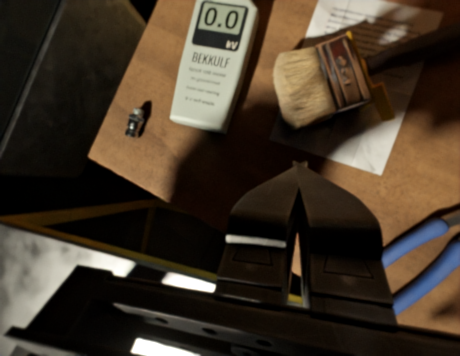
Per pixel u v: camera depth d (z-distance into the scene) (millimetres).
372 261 64
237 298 63
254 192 92
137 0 848
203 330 64
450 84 238
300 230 109
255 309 61
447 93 238
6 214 1434
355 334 53
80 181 1347
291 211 78
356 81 223
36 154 528
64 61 489
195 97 255
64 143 580
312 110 228
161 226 1257
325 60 227
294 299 366
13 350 413
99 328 74
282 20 268
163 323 69
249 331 57
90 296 71
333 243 67
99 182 1326
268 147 269
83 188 1343
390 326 53
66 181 1363
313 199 83
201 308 63
